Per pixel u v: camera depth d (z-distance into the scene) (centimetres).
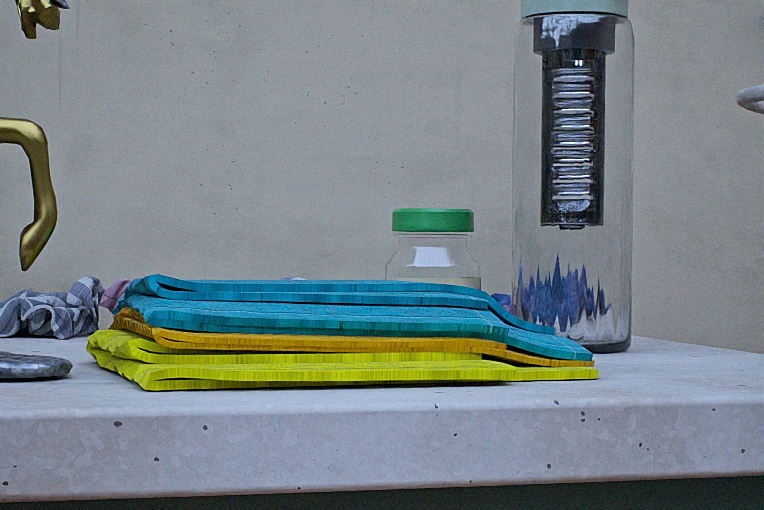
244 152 104.9
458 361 66.0
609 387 63.3
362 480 55.9
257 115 105.1
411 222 86.9
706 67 114.8
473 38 109.5
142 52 102.8
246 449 54.6
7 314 90.9
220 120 104.4
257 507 58.0
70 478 52.9
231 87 104.6
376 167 107.5
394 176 107.9
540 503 61.3
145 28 102.9
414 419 56.4
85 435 53.0
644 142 113.4
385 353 65.3
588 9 83.0
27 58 100.7
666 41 113.8
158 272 103.3
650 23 113.5
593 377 66.8
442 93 108.9
